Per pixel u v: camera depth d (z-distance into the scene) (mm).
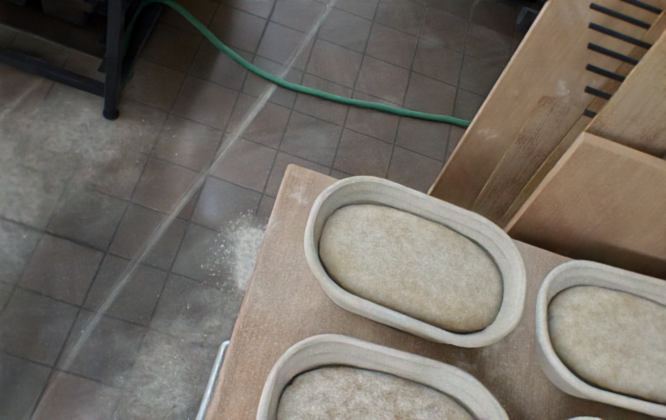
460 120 2454
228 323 1953
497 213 1874
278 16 2527
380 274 996
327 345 929
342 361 941
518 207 1707
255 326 1004
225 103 2298
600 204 1159
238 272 2030
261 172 2205
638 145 1170
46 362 1797
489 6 2804
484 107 1689
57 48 2251
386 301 988
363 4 2651
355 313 1041
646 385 1009
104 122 2163
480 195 1843
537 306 1025
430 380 952
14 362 1780
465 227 1079
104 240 1985
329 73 2456
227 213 2112
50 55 2233
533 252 1172
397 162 2342
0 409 1722
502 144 1763
